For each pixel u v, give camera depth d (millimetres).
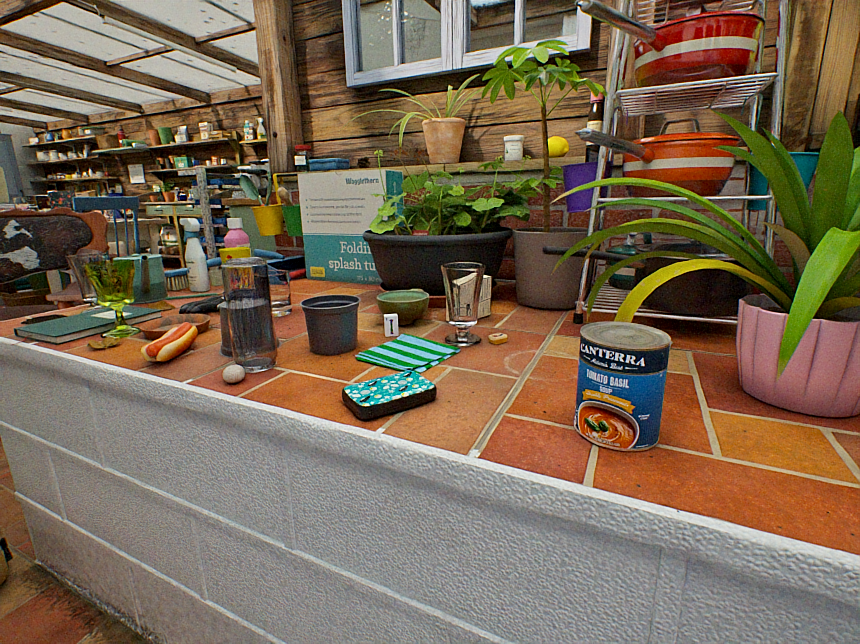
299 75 1626
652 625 393
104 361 722
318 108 1681
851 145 411
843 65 906
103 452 792
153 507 758
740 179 1025
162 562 790
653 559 380
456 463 434
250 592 682
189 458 672
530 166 1218
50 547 1027
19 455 978
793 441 453
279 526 609
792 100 941
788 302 526
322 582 595
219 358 726
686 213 620
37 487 974
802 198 484
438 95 1410
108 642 882
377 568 540
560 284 963
